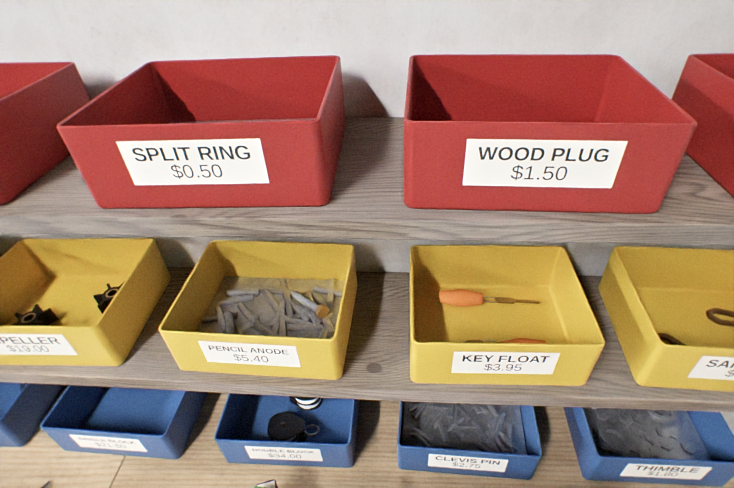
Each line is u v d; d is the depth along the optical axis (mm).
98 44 469
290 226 350
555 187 325
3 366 531
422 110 459
